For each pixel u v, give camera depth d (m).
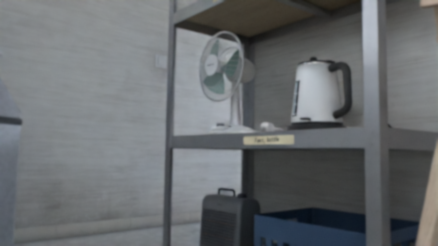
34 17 2.237
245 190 1.789
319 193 1.497
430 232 0.732
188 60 2.880
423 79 1.221
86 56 2.411
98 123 2.433
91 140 2.400
